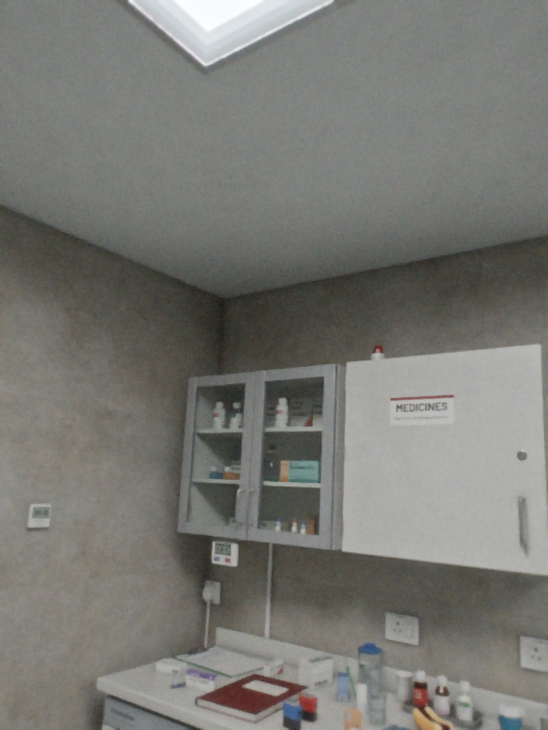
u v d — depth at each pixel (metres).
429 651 1.940
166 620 2.355
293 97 1.322
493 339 1.999
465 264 2.106
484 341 2.016
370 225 1.943
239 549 2.468
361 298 2.336
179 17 1.108
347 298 2.375
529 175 1.596
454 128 1.406
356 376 1.917
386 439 1.815
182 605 2.430
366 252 2.165
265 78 1.264
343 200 1.783
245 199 1.805
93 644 2.079
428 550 1.678
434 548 1.669
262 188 1.734
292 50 1.179
